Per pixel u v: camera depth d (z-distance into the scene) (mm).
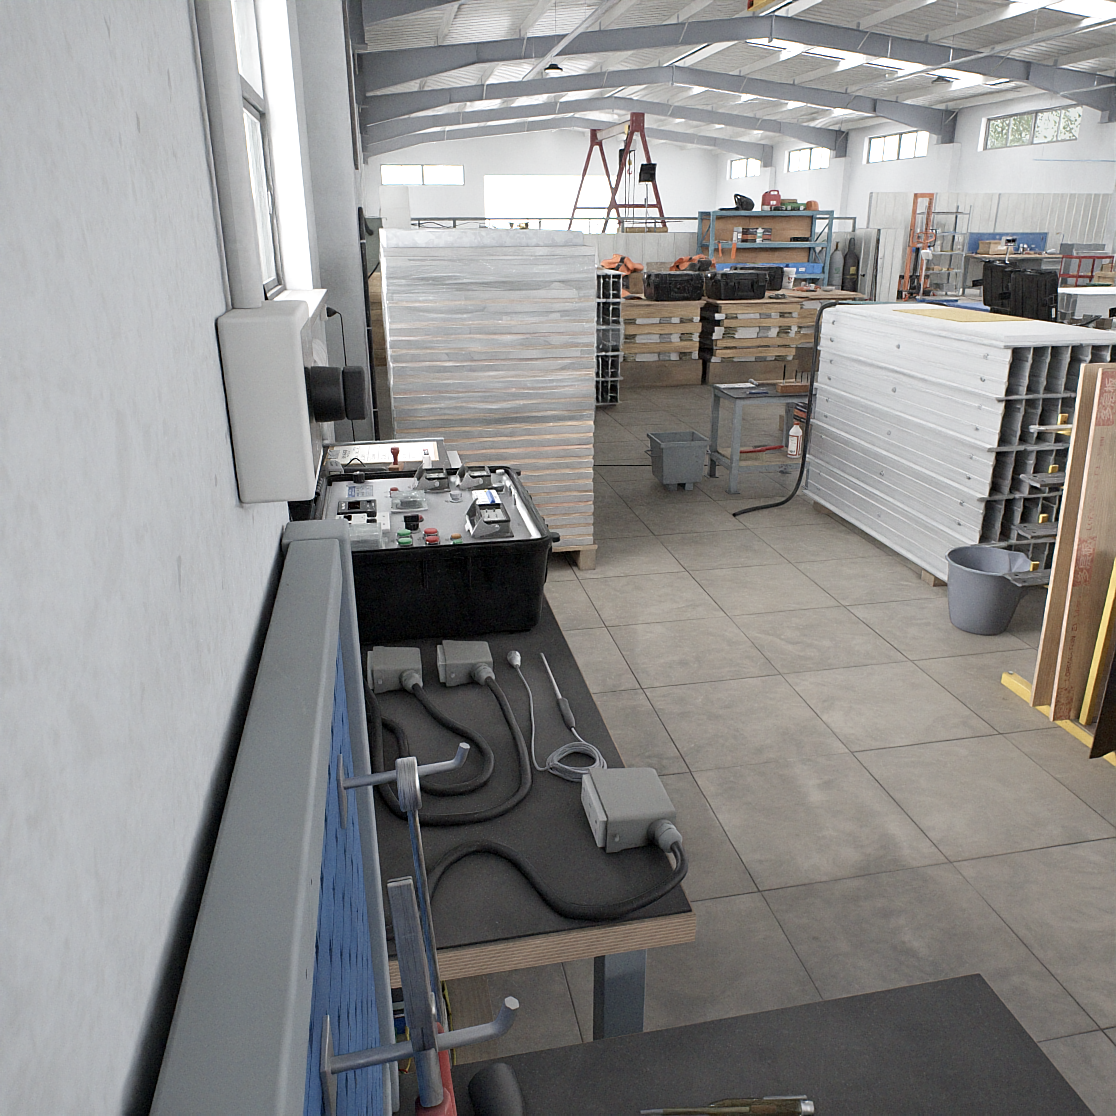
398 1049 325
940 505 3844
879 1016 823
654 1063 778
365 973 590
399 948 303
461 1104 742
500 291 3580
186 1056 212
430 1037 313
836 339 4572
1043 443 3527
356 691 599
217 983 232
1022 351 3381
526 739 1265
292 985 233
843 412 4605
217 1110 199
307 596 472
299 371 406
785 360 8685
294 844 284
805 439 4853
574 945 932
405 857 1031
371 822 636
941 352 3731
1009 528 3670
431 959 526
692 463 5178
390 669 1379
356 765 618
